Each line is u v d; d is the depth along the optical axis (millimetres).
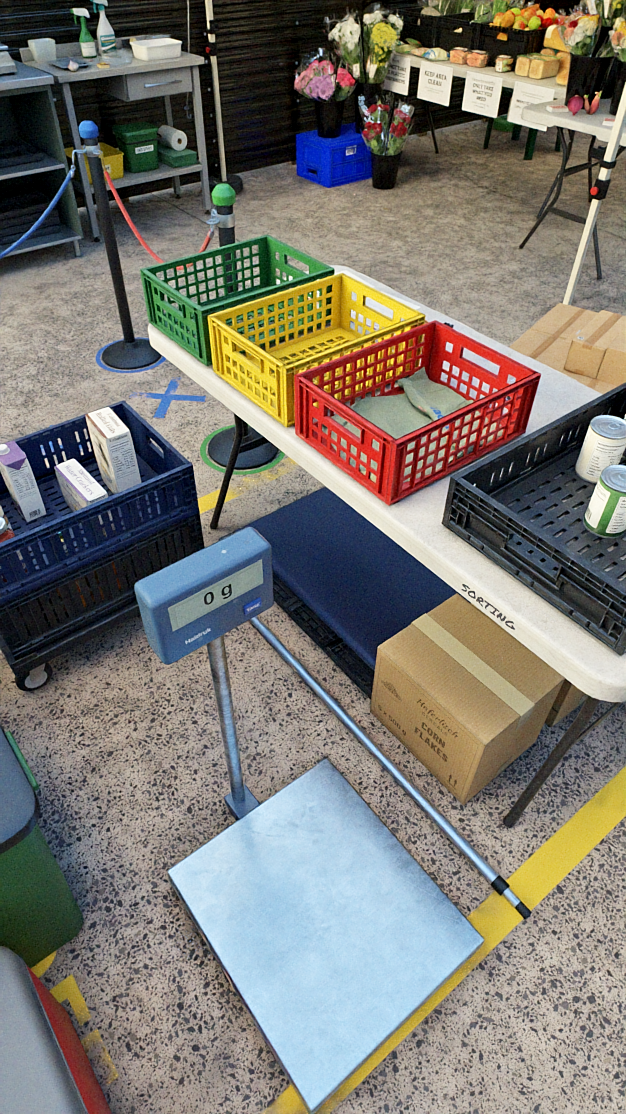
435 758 1657
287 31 4770
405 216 4549
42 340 3315
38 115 3680
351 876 1458
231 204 2031
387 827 1534
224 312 1558
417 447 1252
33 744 1767
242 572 1065
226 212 2047
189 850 1575
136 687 1892
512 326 3430
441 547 1227
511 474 1293
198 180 5084
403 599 2056
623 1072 1283
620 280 3828
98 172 2645
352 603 2037
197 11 4330
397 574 2131
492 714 1501
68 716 1826
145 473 1960
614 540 1222
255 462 2596
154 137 4152
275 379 1444
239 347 1643
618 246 4184
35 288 3736
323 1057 1233
